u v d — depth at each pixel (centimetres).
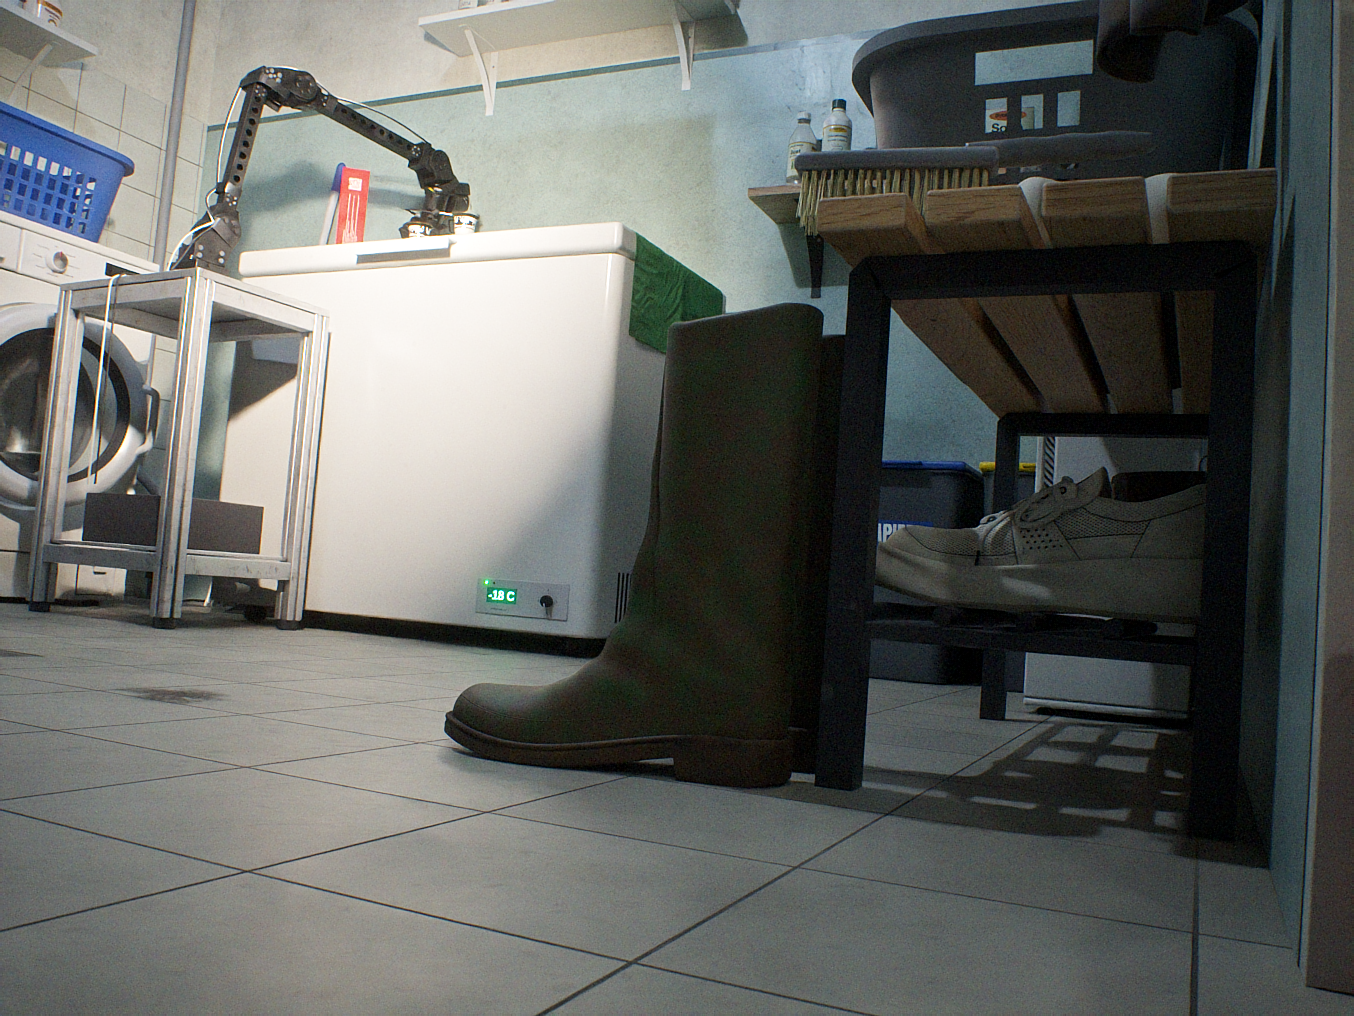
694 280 255.9
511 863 58.9
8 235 247.2
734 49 291.4
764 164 285.1
